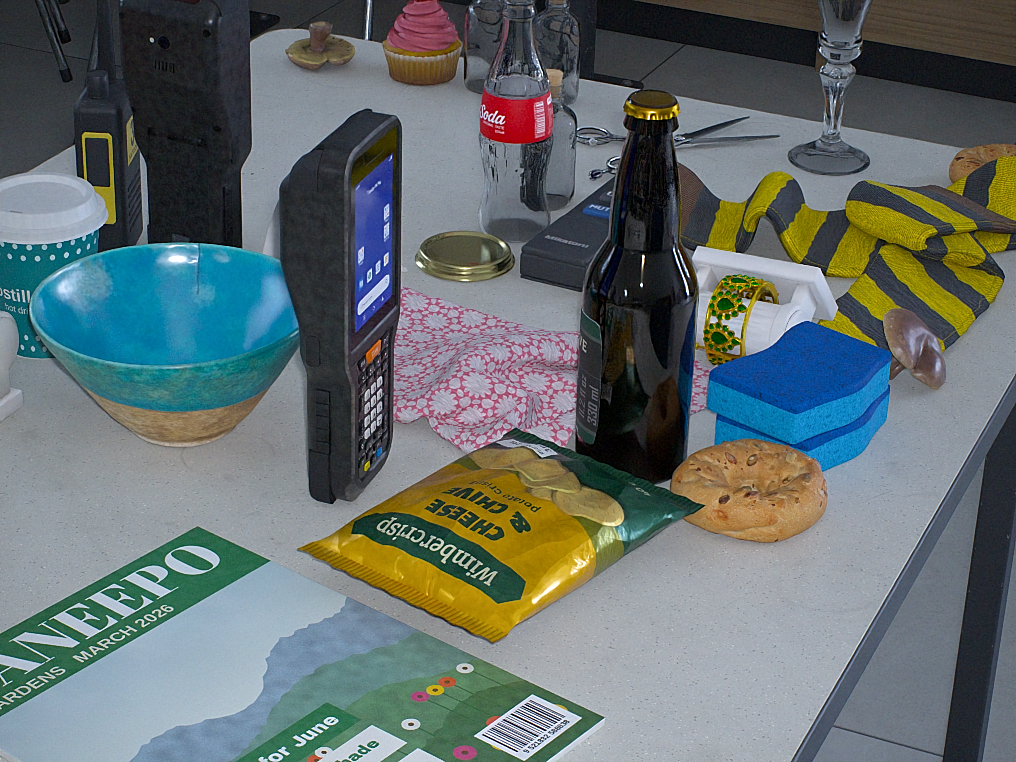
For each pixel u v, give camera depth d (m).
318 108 1.915
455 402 1.425
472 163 1.819
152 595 1.255
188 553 1.294
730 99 4.081
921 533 1.345
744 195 1.779
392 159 1.302
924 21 4.074
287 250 1.273
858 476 1.402
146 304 1.462
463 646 1.230
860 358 1.420
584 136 1.858
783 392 1.378
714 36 4.297
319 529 1.330
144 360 1.454
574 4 3.948
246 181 1.775
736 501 1.319
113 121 1.584
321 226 1.259
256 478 1.379
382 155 1.287
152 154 1.575
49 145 3.806
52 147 3.798
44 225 1.456
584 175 1.804
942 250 1.642
